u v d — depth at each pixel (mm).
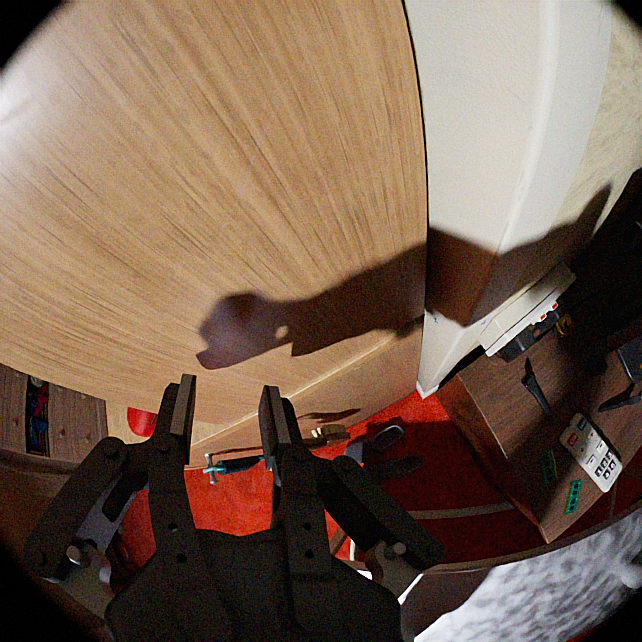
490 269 109
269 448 93
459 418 632
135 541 875
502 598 191
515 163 58
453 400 594
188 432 77
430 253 171
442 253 152
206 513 901
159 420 74
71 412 1078
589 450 240
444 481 736
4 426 415
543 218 88
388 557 56
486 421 354
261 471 940
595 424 266
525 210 73
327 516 791
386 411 912
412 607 247
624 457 202
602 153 69
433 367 405
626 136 64
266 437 99
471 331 218
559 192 75
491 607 187
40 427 725
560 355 345
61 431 902
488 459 489
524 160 54
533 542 482
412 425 862
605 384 284
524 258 121
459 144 77
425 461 791
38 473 626
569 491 236
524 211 73
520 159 55
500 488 480
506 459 317
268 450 94
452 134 76
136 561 793
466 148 75
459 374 401
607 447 224
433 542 59
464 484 706
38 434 699
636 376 241
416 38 50
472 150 72
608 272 351
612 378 280
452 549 596
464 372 399
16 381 663
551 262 203
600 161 75
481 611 189
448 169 94
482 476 696
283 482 70
